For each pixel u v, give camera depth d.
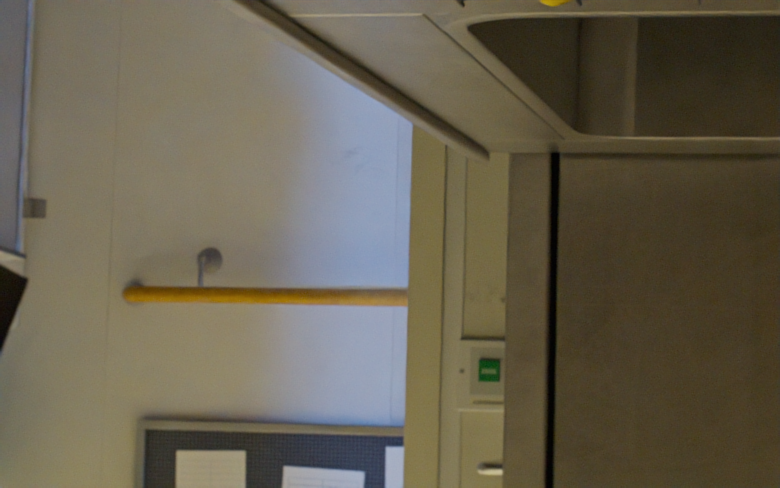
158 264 4.553
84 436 4.534
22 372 4.577
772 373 1.590
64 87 4.643
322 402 4.450
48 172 4.625
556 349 1.623
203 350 4.511
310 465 4.425
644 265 1.618
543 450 1.618
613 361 1.613
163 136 4.588
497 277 2.800
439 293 2.799
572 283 1.626
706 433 1.593
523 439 1.621
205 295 4.444
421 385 2.787
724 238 1.609
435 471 2.769
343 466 4.413
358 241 4.481
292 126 4.539
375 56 1.157
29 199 4.600
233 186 4.545
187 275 4.538
